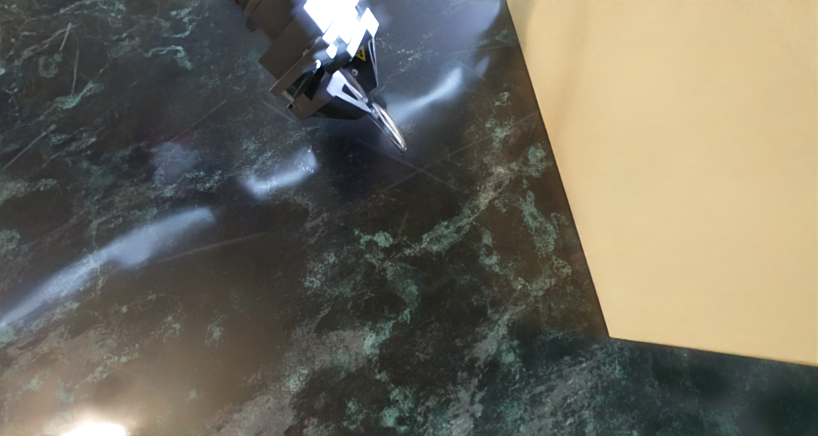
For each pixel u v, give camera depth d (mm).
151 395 194
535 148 258
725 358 190
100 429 188
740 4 110
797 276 99
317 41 176
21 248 239
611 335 195
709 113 124
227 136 276
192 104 293
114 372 200
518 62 299
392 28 326
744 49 110
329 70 208
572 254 220
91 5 364
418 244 228
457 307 208
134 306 217
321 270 223
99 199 255
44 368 203
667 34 140
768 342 108
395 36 321
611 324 194
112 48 331
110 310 217
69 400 195
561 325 201
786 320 103
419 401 187
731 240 119
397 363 196
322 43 175
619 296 185
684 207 138
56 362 204
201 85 303
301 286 218
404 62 305
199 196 252
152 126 284
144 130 283
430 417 183
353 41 205
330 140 270
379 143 266
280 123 280
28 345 210
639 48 157
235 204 248
